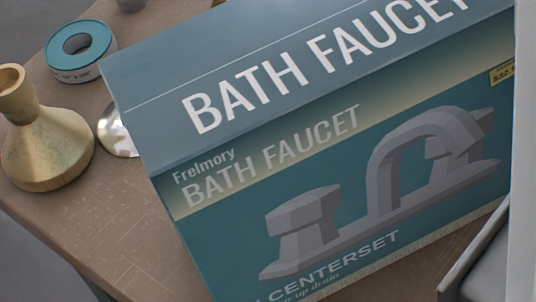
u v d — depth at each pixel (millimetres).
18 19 2174
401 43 400
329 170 431
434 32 400
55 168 595
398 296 509
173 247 561
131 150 612
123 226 579
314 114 397
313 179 431
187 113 398
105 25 681
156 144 390
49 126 592
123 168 610
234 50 418
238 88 402
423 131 442
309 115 396
